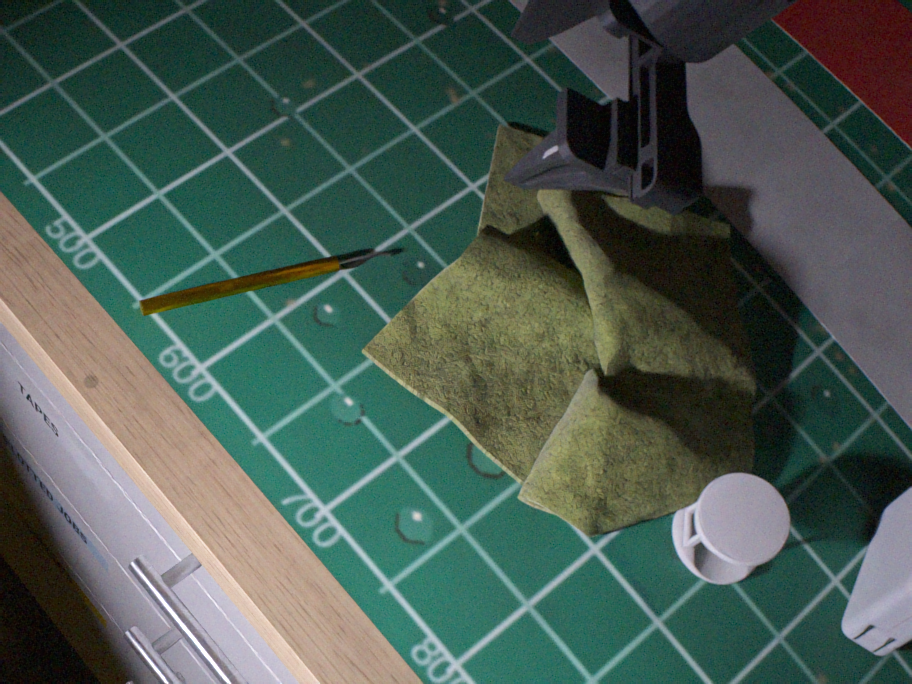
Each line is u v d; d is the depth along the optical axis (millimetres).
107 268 742
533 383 716
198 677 997
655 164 450
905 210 775
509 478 700
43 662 1592
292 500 693
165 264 743
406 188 766
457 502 695
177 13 811
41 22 807
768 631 671
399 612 672
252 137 777
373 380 719
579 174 523
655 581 680
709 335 709
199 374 719
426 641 667
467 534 688
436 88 794
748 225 763
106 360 721
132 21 808
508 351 723
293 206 759
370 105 788
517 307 715
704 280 741
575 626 671
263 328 730
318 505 693
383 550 684
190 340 726
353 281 742
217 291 728
